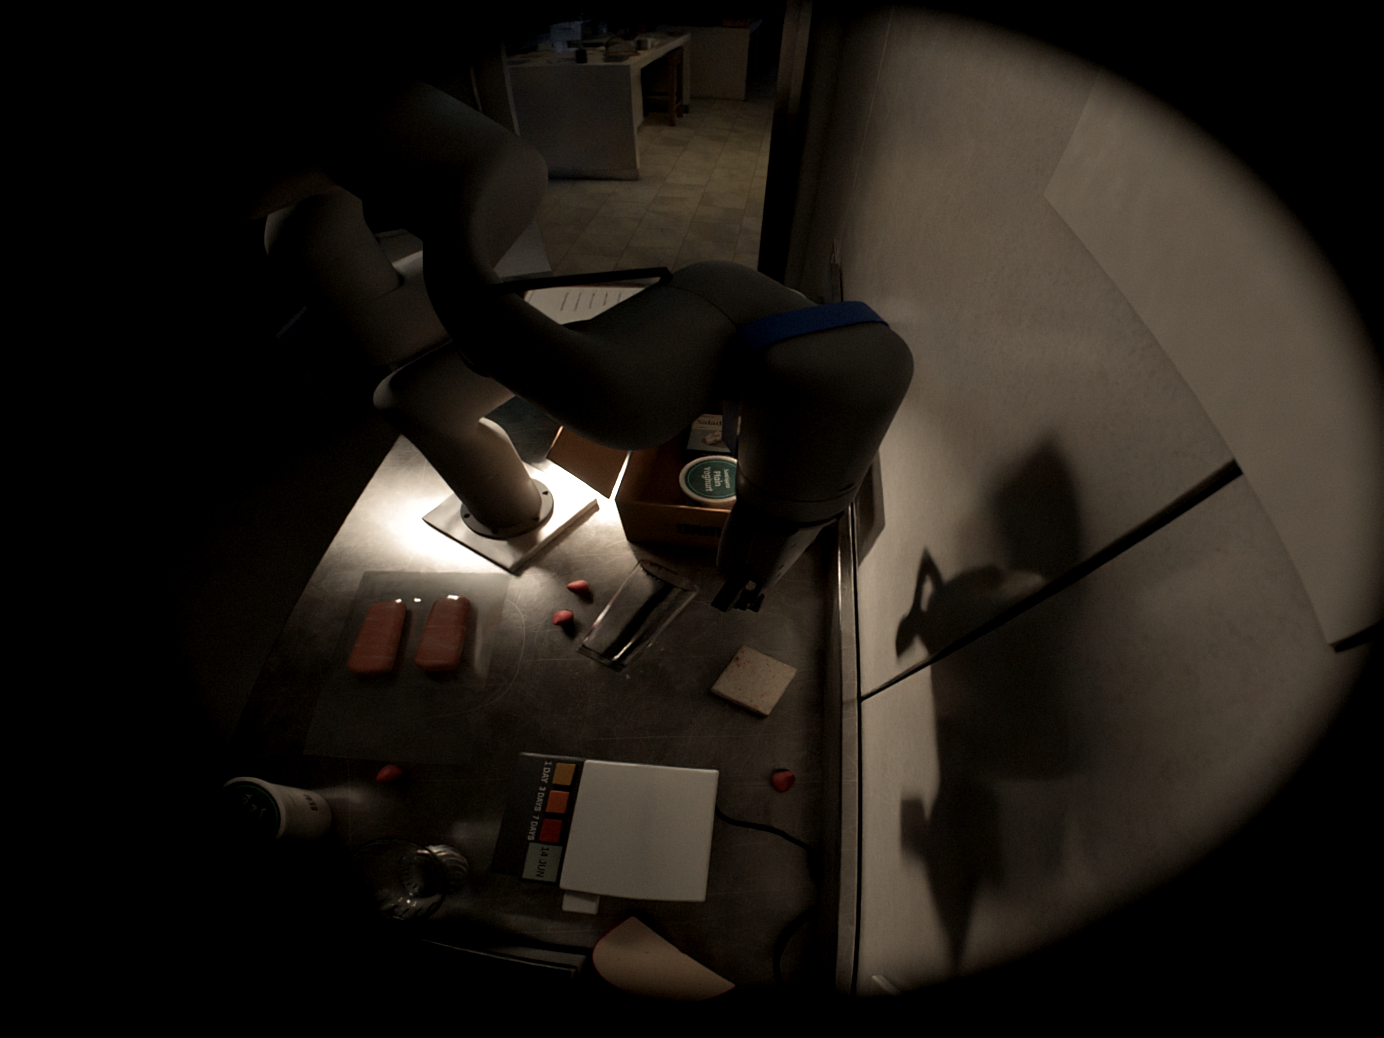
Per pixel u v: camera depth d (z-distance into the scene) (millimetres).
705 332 245
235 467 1855
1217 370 157
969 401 374
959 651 339
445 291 223
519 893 488
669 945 428
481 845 515
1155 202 185
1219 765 137
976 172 387
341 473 1870
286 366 2231
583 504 789
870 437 259
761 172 3950
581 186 3606
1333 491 115
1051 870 200
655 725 615
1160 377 189
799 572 757
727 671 626
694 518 688
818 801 571
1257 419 141
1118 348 216
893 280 639
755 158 4165
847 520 703
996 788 263
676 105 4582
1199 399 165
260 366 1921
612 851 439
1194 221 165
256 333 1724
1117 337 217
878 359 231
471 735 590
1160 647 174
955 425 395
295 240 367
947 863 296
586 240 3063
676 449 885
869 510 629
